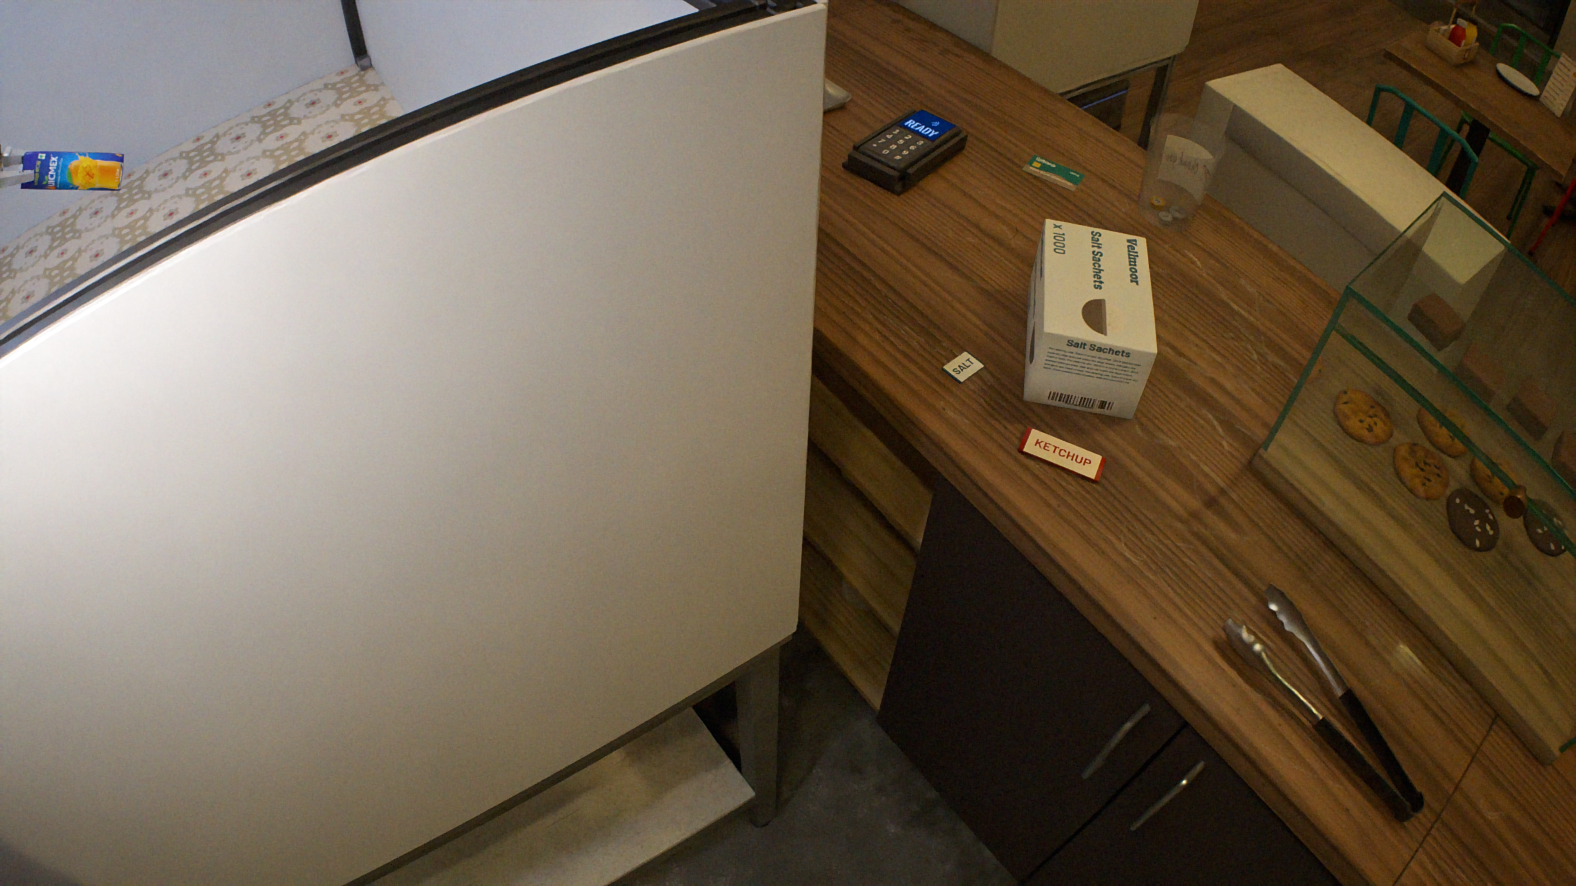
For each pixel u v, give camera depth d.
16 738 0.425
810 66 0.509
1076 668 1.001
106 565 0.414
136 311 0.349
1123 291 1.006
